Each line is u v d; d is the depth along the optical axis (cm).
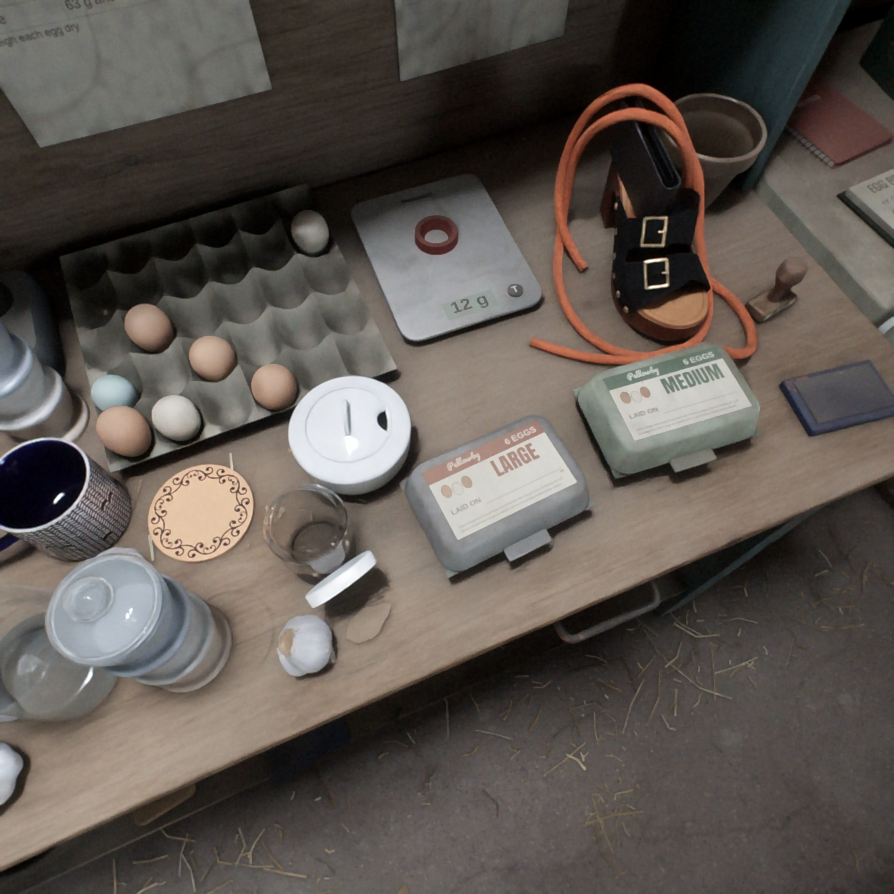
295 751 110.3
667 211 66.7
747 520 62.4
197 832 124.1
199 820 124.9
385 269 74.5
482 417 67.7
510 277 73.9
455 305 72.1
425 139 83.3
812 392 67.1
